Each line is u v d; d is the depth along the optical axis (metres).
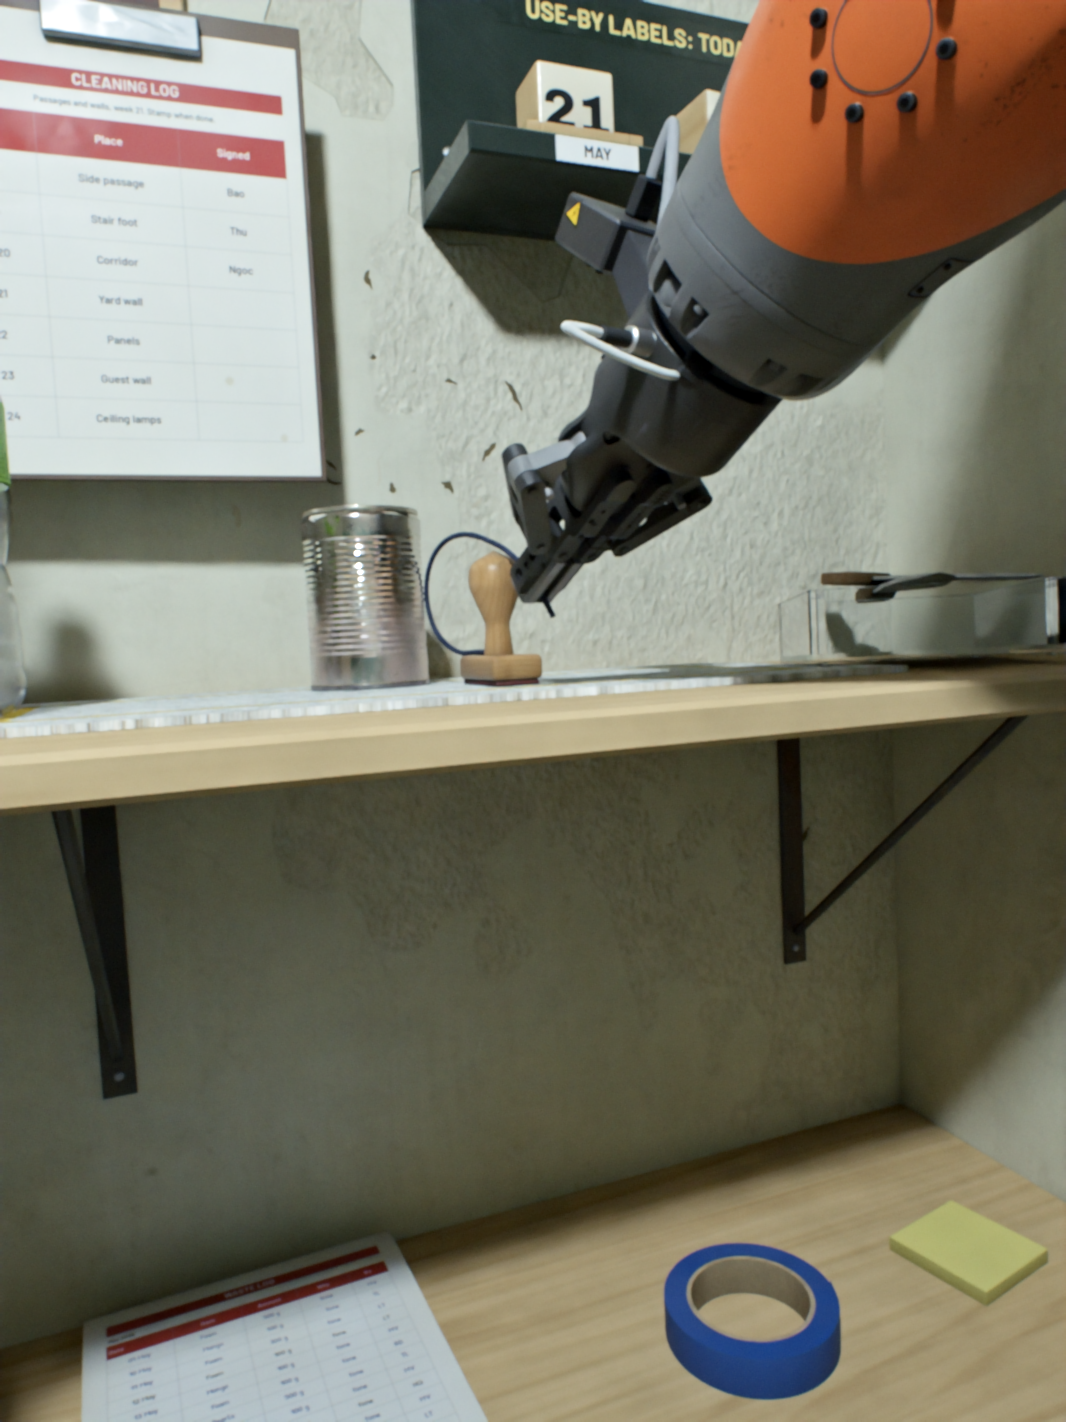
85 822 0.654
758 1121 0.869
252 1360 0.601
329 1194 0.731
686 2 0.794
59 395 0.591
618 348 0.421
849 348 0.372
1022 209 0.325
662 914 0.824
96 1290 0.675
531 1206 0.787
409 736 0.370
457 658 0.748
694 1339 0.597
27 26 0.576
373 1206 0.744
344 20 0.698
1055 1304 0.647
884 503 0.889
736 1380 0.582
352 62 0.702
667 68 0.776
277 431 0.633
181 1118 0.690
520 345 0.755
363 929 0.731
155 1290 0.689
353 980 0.730
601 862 0.801
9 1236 0.653
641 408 0.413
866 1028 0.908
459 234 0.736
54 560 0.645
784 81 0.313
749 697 0.428
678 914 0.829
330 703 0.462
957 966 0.848
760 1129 0.870
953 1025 0.857
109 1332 0.633
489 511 0.752
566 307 0.768
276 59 0.623
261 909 0.704
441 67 0.710
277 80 0.624
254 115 0.620
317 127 0.693
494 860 0.767
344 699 0.491
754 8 0.817
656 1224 0.756
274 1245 0.718
